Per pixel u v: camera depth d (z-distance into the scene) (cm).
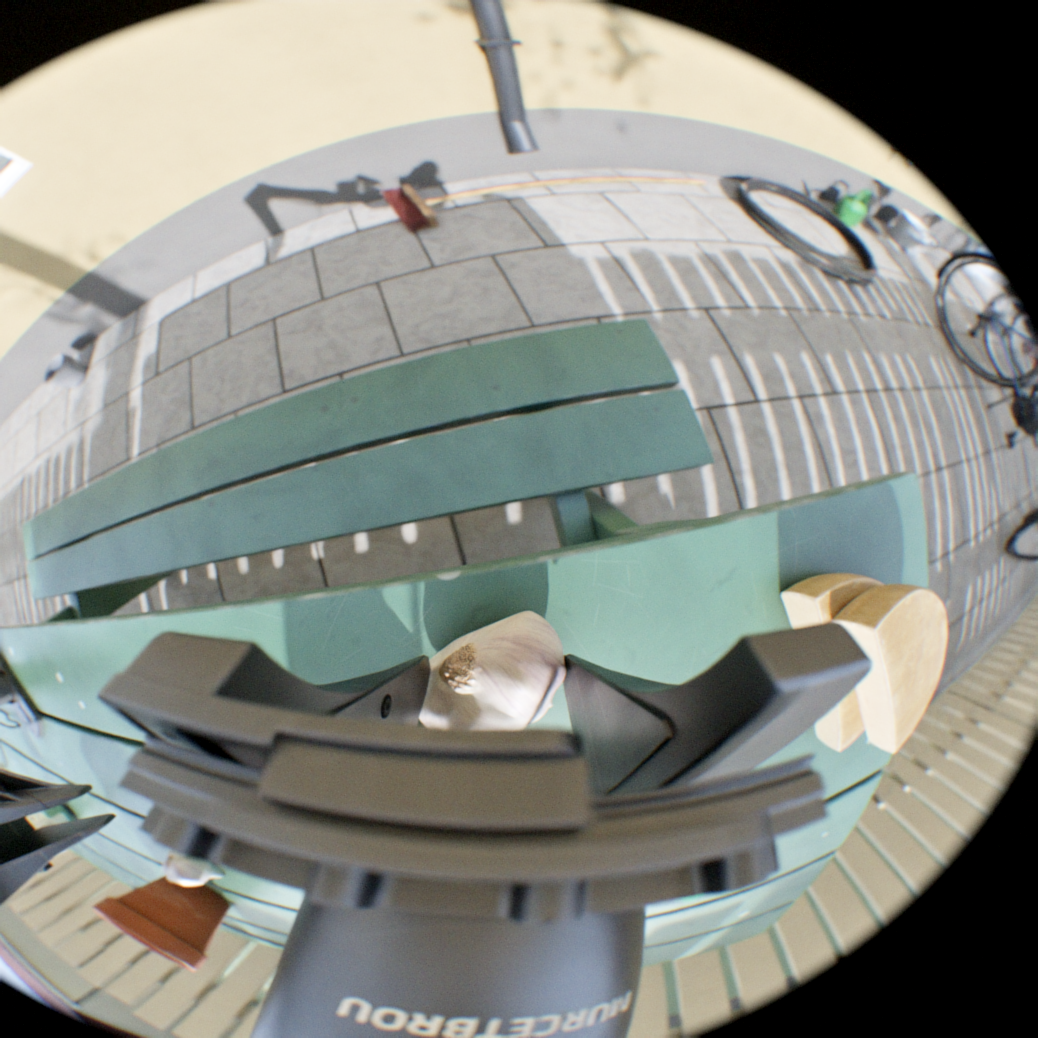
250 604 20.6
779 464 68.5
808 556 13.0
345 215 97.4
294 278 101.6
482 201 85.2
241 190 74.6
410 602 18.2
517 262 83.9
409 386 47.9
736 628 14.2
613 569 15.9
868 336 51.7
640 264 74.7
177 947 12.3
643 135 46.8
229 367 106.6
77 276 85.8
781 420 67.5
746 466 71.4
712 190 60.8
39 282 77.3
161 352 116.1
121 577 62.2
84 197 48.8
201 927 17.6
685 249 69.7
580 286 80.0
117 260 87.8
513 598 17.1
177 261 102.5
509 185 78.2
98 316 116.1
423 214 84.5
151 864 28.0
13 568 150.8
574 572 16.4
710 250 67.2
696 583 14.9
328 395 50.8
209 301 110.8
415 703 12.4
